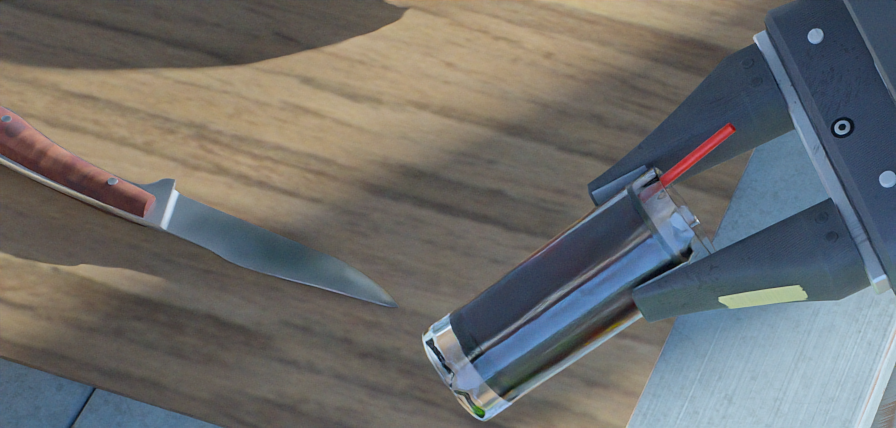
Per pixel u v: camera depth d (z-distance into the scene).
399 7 1.127
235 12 1.122
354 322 1.016
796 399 1.002
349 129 1.081
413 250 1.040
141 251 1.036
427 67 1.105
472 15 1.125
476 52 1.111
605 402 0.995
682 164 0.808
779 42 0.827
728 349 1.016
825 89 0.811
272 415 0.986
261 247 1.032
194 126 1.079
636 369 1.005
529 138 1.081
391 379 0.999
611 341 1.014
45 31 1.111
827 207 0.799
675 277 0.806
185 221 1.036
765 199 1.066
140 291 1.023
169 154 1.069
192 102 1.088
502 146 1.077
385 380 0.998
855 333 1.023
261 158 1.069
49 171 1.038
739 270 0.799
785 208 1.064
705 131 0.828
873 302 1.033
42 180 1.040
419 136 1.079
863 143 0.798
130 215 1.033
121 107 1.085
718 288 0.806
